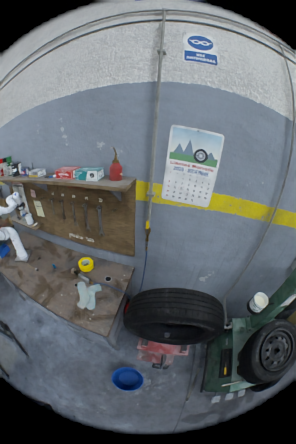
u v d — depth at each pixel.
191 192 0.890
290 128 0.520
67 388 0.548
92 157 0.909
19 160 1.038
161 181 0.900
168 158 0.822
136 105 0.704
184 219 0.989
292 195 0.715
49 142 0.903
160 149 0.809
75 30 0.335
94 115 0.767
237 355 0.690
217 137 0.703
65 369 0.793
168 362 1.079
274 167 0.682
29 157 1.000
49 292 0.929
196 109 0.655
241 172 0.761
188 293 0.666
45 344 0.994
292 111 0.451
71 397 0.438
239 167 0.751
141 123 0.754
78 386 0.634
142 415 0.385
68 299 0.922
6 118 0.820
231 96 0.562
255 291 1.209
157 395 0.680
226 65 0.456
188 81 0.577
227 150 0.724
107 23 0.329
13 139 0.935
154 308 0.630
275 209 0.761
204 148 0.750
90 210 1.090
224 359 0.709
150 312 0.611
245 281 1.160
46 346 0.975
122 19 0.307
